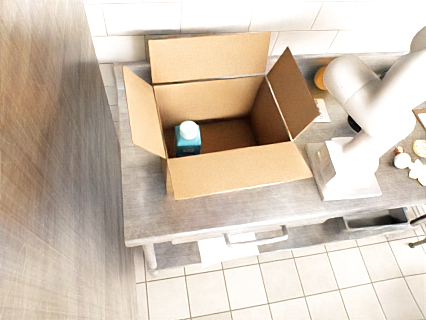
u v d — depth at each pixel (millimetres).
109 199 871
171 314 1518
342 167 844
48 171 379
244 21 888
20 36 326
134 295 1320
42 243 333
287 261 1703
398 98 488
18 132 300
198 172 653
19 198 287
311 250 1747
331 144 877
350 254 1759
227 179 646
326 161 881
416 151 1005
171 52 732
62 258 398
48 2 443
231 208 851
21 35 329
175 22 852
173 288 1577
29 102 336
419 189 945
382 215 1649
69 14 577
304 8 882
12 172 278
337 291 1652
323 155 893
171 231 803
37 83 368
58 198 408
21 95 315
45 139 379
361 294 1657
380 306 1637
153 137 671
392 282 1705
